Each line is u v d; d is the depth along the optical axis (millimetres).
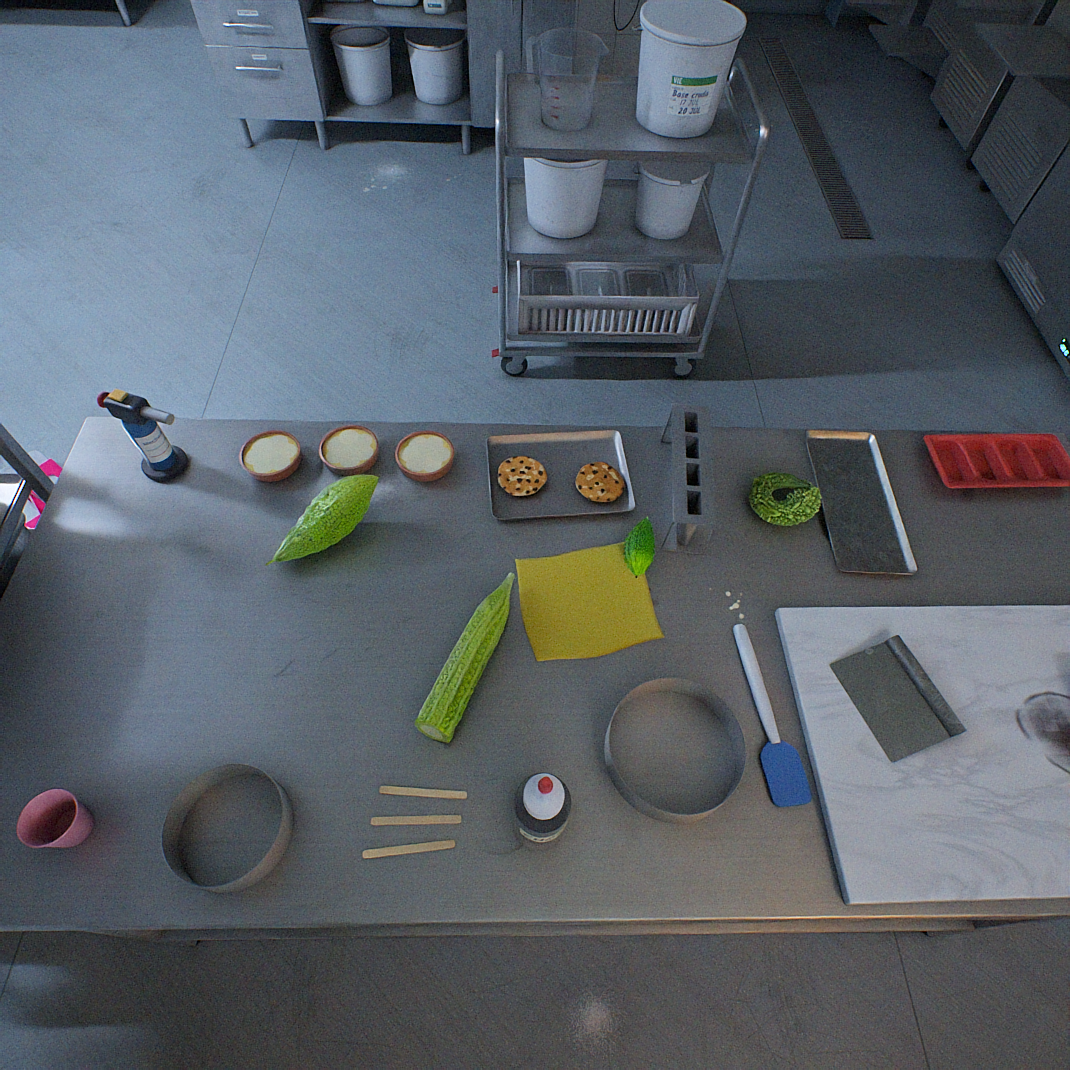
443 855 866
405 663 1005
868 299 2945
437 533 1131
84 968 1535
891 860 865
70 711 947
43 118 3487
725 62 1833
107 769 907
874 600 1093
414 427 1255
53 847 854
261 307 2766
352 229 3076
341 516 1056
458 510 1158
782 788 921
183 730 939
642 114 1979
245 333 2680
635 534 1097
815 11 4562
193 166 3302
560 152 1893
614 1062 1480
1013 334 2856
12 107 3534
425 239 3056
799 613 1052
